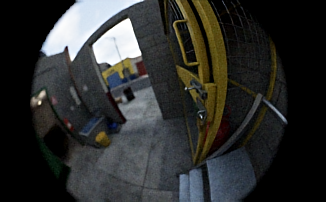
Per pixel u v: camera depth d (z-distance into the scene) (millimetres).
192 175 336
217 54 124
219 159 227
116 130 1615
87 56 1024
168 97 1362
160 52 993
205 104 225
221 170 176
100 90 1441
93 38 824
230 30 260
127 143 1287
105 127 1609
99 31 762
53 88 659
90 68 1174
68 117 1110
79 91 1550
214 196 86
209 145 311
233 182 91
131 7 558
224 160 208
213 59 147
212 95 189
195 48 174
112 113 1759
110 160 962
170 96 1348
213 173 184
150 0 484
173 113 1532
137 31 830
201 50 161
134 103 2900
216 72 155
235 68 426
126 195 423
